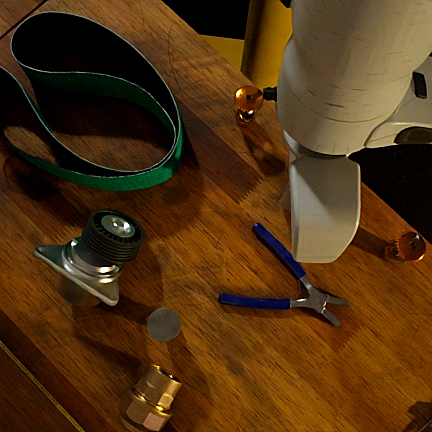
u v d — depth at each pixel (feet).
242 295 1.703
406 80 1.020
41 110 1.812
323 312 1.671
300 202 1.249
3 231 1.718
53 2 1.901
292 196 1.266
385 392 1.655
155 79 1.852
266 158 1.806
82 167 1.774
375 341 1.688
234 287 1.707
